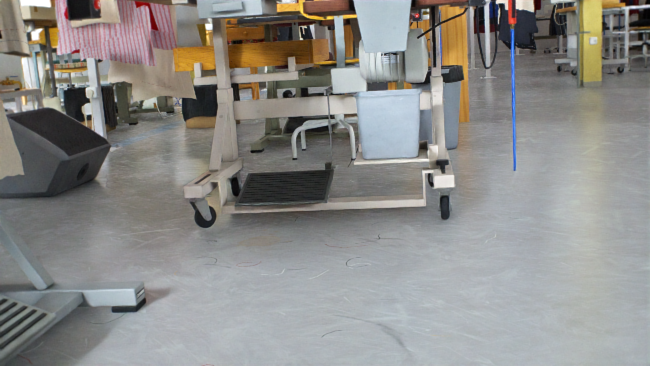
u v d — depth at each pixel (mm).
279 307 1667
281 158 3850
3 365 1447
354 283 1798
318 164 3585
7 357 1269
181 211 2733
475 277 1784
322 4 2264
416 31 2549
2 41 2506
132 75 4379
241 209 2471
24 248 1732
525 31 9564
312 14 2295
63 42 3827
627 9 10529
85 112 4567
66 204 3005
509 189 2743
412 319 1545
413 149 2333
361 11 2268
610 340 1380
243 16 2496
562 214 2328
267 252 2117
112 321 1648
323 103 2810
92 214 2782
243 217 2572
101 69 10729
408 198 2416
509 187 2778
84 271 2047
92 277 1986
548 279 1736
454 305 1609
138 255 2174
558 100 5936
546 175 2958
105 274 2006
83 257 2191
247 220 2523
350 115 5822
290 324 1562
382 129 2329
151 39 3708
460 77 3689
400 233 2228
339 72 2704
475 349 1379
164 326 1597
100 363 1426
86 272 2036
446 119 3720
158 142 4882
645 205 2373
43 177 3156
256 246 2188
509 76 9405
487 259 1919
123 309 1695
